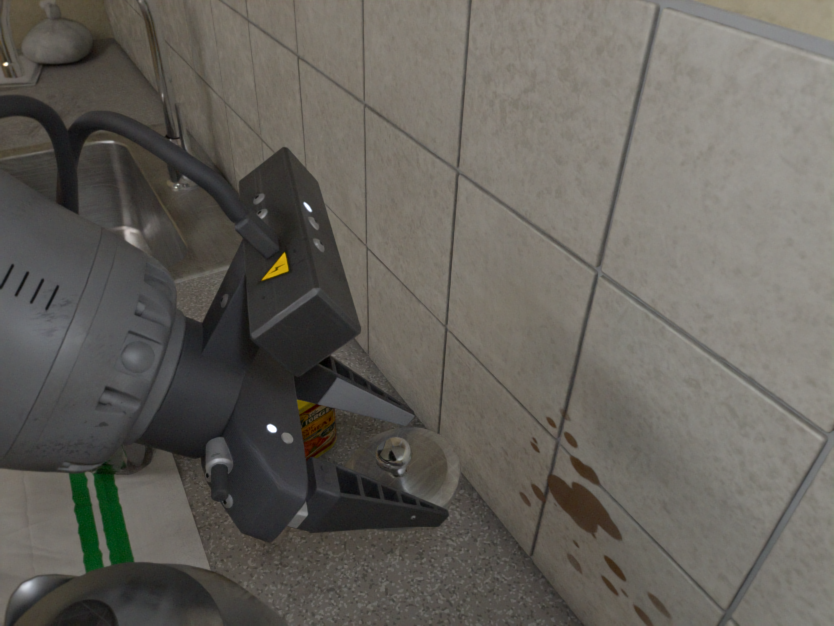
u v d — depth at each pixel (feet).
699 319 1.139
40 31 4.983
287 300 0.748
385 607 1.808
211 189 0.774
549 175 1.362
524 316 1.587
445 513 1.134
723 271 1.069
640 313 1.254
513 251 1.549
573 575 1.740
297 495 0.906
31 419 0.780
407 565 1.907
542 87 1.304
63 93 4.651
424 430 1.308
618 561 1.548
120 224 4.332
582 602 1.740
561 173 1.329
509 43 1.350
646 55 1.081
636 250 1.218
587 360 1.430
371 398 1.272
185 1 3.363
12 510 2.005
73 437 0.817
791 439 1.050
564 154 1.306
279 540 1.958
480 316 1.763
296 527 0.946
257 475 0.910
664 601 1.445
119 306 0.827
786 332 1.004
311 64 2.265
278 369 1.085
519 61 1.340
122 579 0.870
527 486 1.812
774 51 0.898
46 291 0.772
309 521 0.981
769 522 1.135
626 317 1.289
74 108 4.448
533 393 1.651
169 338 0.886
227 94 3.198
